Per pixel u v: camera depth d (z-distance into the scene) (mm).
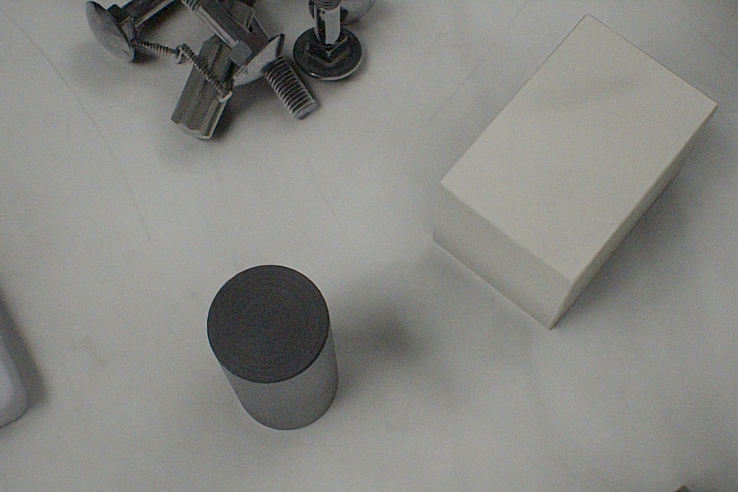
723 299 465
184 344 461
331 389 435
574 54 435
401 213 479
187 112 473
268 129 492
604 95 429
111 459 446
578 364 457
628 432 448
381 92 497
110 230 478
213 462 446
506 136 424
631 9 510
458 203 420
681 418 450
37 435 450
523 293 447
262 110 495
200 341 462
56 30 509
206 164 487
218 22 467
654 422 449
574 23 508
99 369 458
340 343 461
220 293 384
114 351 461
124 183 484
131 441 449
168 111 495
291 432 449
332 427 450
